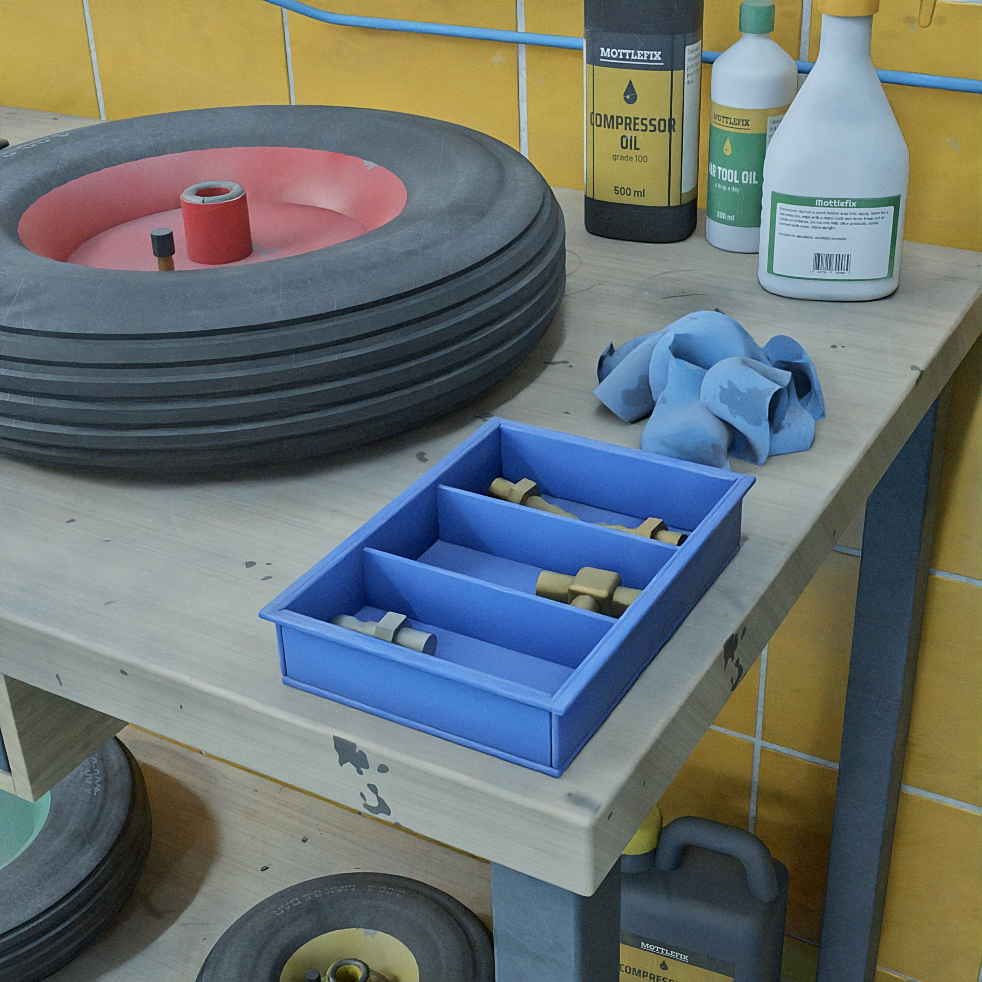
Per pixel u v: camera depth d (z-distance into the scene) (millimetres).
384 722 566
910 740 1177
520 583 636
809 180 856
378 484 721
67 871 1315
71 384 685
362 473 731
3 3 1310
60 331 686
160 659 605
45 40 1305
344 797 575
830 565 1142
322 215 898
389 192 862
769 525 677
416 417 739
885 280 883
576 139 1089
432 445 753
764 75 906
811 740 1225
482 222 776
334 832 1473
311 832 1474
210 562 666
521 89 1095
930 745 1169
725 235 960
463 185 815
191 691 594
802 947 1333
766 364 787
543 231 796
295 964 1241
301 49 1175
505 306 752
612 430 761
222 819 1494
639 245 980
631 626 553
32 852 1335
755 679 1227
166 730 614
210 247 834
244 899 1398
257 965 1226
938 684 1141
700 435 711
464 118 1128
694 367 733
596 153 968
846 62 831
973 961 1243
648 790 560
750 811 1295
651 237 979
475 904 1384
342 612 610
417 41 1119
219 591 646
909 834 1218
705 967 1157
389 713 564
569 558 635
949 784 1177
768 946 1147
